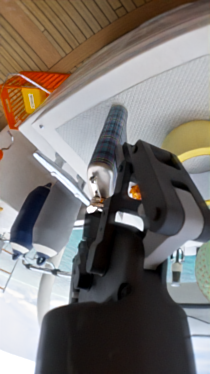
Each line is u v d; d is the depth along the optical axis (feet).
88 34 2.431
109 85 0.573
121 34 2.329
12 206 3.712
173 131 0.631
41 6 2.103
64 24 2.342
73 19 2.253
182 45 0.406
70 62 2.900
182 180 0.238
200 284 0.856
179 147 0.553
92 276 0.338
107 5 1.985
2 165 3.691
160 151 0.303
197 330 3.007
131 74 0.524
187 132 0.564
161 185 0.202
